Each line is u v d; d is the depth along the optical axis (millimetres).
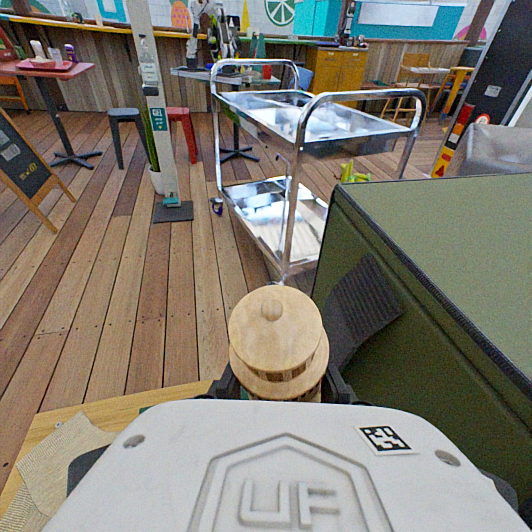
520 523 60
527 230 262
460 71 4178
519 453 153
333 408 94
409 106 5170
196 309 1424
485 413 168
